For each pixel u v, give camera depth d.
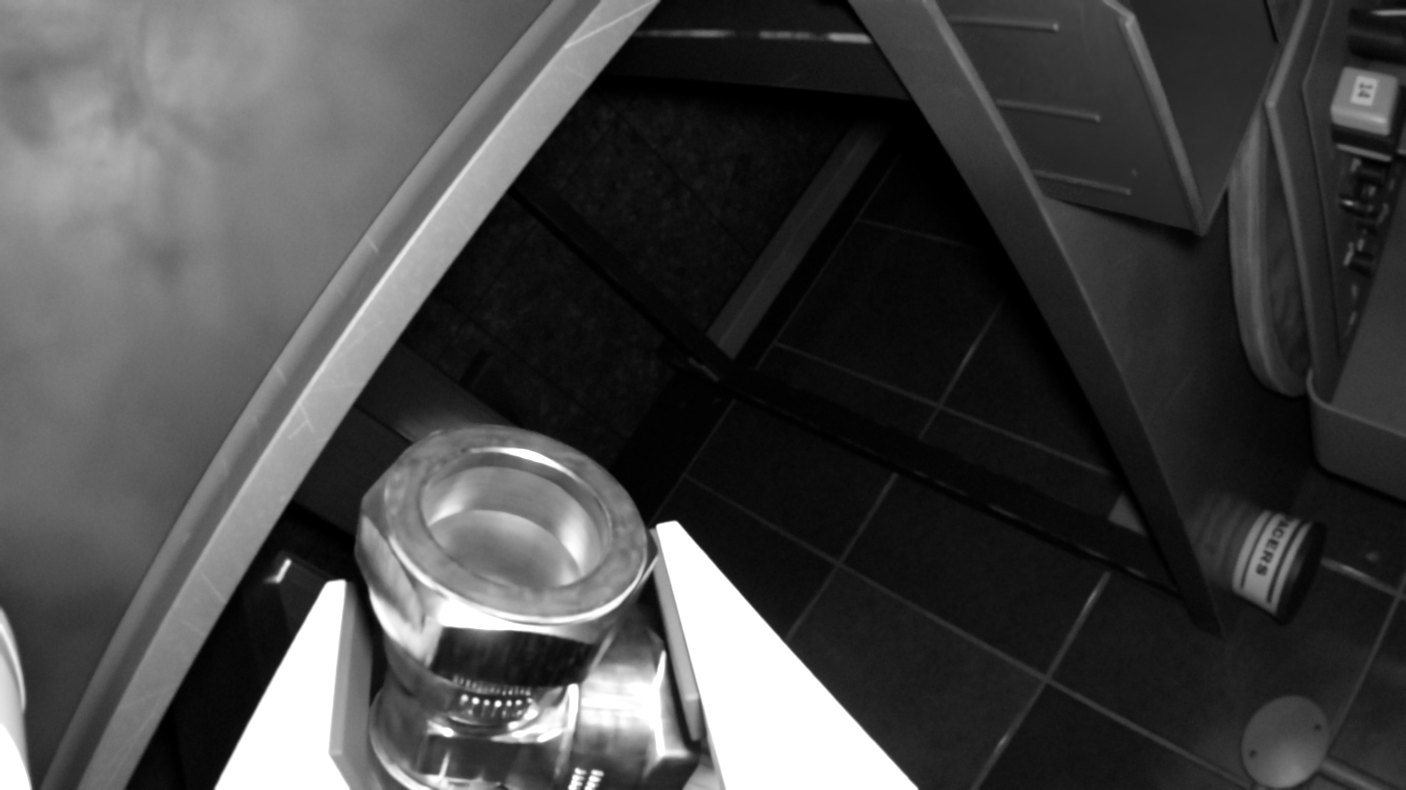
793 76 0.397
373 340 0.207
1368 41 0.382
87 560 0.188
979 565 0.910
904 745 0.852
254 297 0.201
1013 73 0.291
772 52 0.389
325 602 0.126
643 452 1.266
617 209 1.181
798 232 1.191
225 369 0.201
